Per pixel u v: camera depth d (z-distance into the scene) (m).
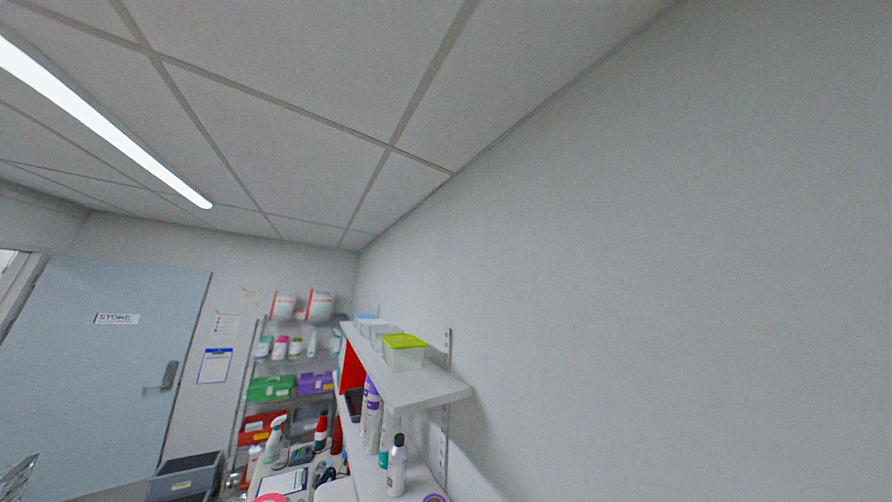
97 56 0.394
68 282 1.291
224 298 1.916
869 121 0.155
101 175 0.942
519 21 0.344
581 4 0.313
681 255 0.257
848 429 0.140
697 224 0.249
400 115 0.562
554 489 0.321
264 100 0.524
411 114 0.555
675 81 0.289
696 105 0.265
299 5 0.331
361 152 0.727
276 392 1.742
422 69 0.438
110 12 0.322
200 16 0.339
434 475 0.592
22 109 0.530
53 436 1.121
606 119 0.372
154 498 1.232
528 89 0.468
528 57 0.401
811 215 0.175
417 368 0.629
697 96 0.265
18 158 0.796
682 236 0.259
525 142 0.543
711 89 0.253
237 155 0.765
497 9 0.330
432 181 0.899
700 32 0.268
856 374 0.142
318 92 0.500
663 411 0.240
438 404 0.457
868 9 0.162
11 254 1.952
